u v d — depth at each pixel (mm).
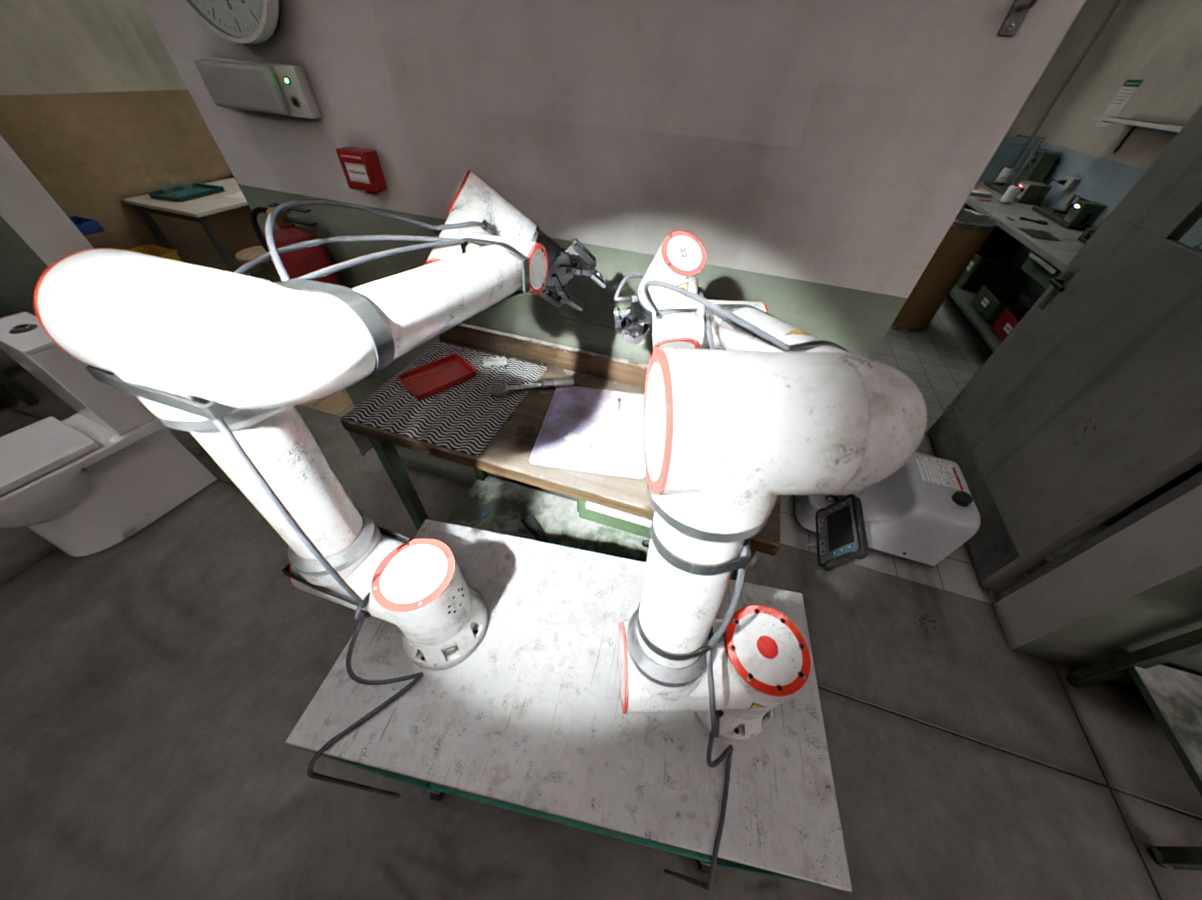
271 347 313
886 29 660
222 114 1116
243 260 2840
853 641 1613
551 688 673
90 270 320
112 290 309
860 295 933
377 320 371
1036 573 1625
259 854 1103
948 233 3095
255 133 1124
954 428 2315
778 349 453
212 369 306
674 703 516
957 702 1475
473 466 1032
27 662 1396
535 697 663
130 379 341
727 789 587
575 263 802
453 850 1130
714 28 719
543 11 773
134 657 1426
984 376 2186
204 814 1153
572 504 1778
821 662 1548
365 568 592
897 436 273
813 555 1889
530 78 849
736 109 782
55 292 317
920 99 700
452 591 597
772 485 287
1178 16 2875
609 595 796
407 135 1003
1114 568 1334
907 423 276
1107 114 3264
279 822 1150
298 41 937
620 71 797
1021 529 1685
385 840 1137
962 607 1745
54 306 318
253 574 1668
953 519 1670
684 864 1137
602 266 1075
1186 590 1192
